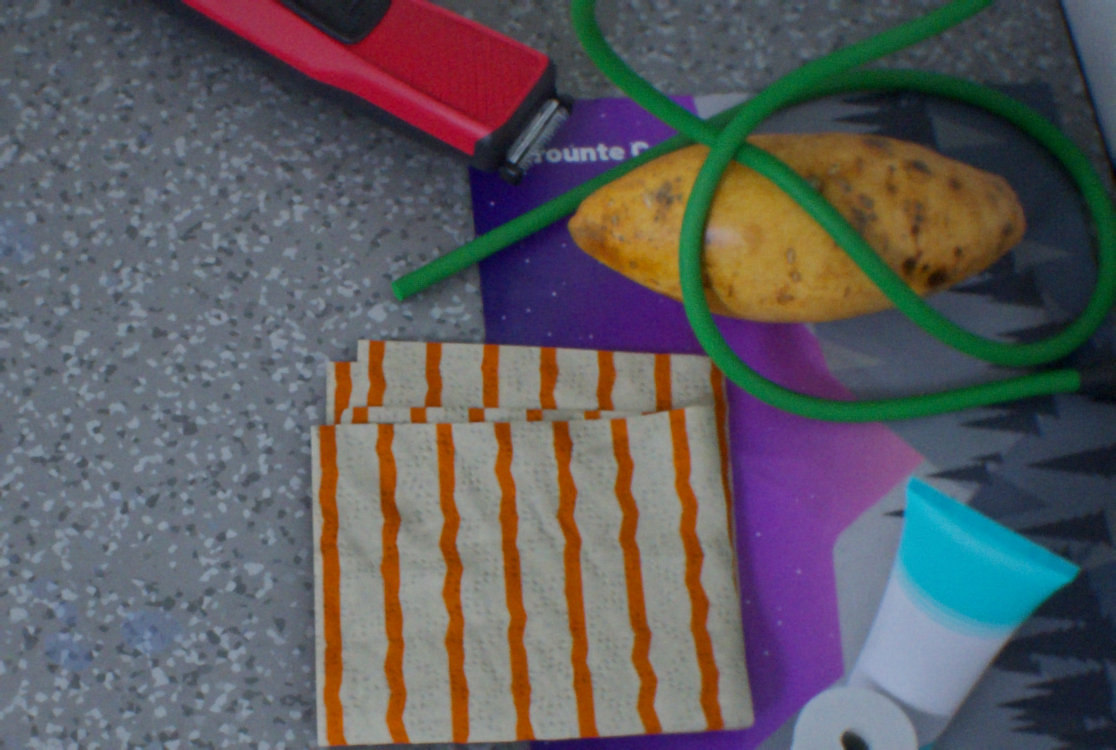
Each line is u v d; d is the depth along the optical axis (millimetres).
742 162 619
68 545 623
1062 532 626
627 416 639
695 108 695
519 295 662
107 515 628
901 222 621
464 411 640
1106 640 611
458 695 594
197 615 613
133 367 650
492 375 646
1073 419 643
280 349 654
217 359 652
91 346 654
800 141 629
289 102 696
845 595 617
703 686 591
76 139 688
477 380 646
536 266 667
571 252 669
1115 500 631
